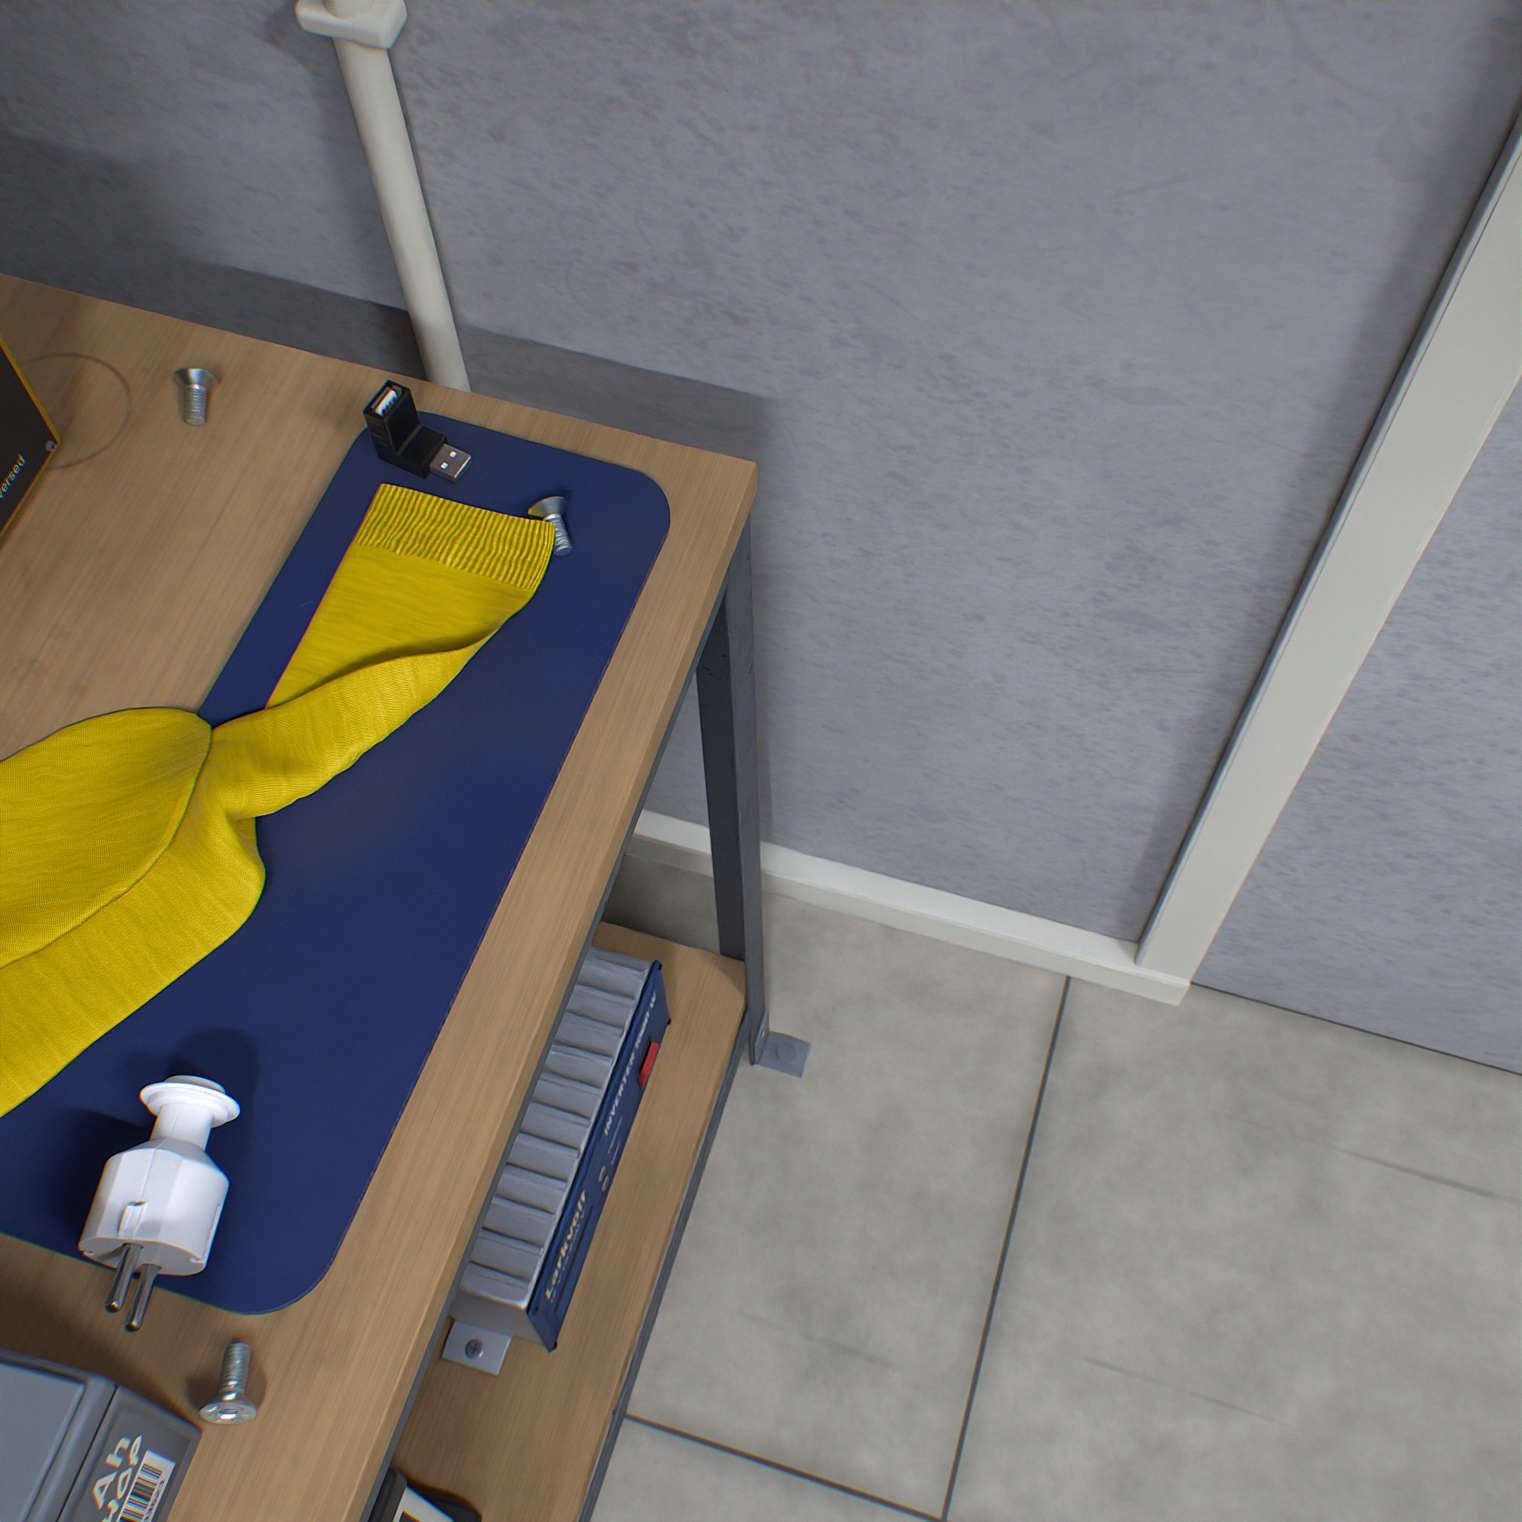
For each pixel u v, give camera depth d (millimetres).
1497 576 840
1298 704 940
